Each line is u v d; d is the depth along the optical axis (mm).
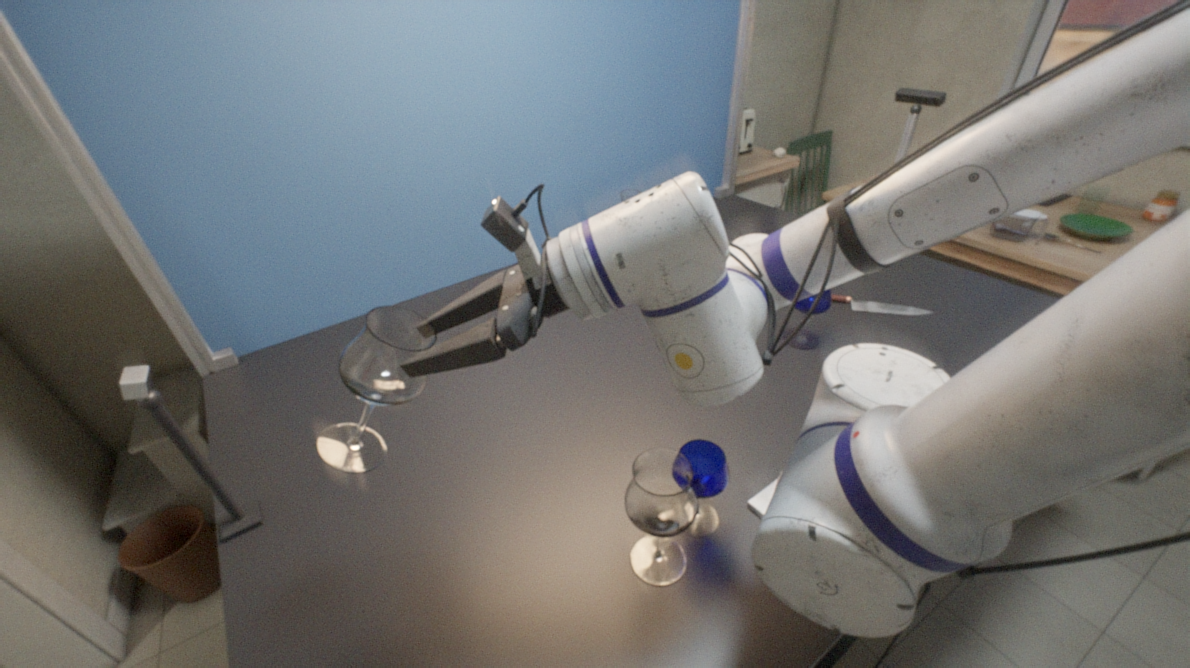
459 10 1216
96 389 1794
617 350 1223
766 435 972
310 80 1109
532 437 1000
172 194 1061
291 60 1074
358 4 1097
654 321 519
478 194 1460
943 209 442
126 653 1538
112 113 956
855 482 463
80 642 1414
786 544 514
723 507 845
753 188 2290
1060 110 377
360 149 1228
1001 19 2216
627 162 1721
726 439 969
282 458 987
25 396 1583
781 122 2983
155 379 1845
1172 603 1504
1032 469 363
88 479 1727
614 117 1609
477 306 596
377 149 1250
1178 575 1571
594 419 1032
